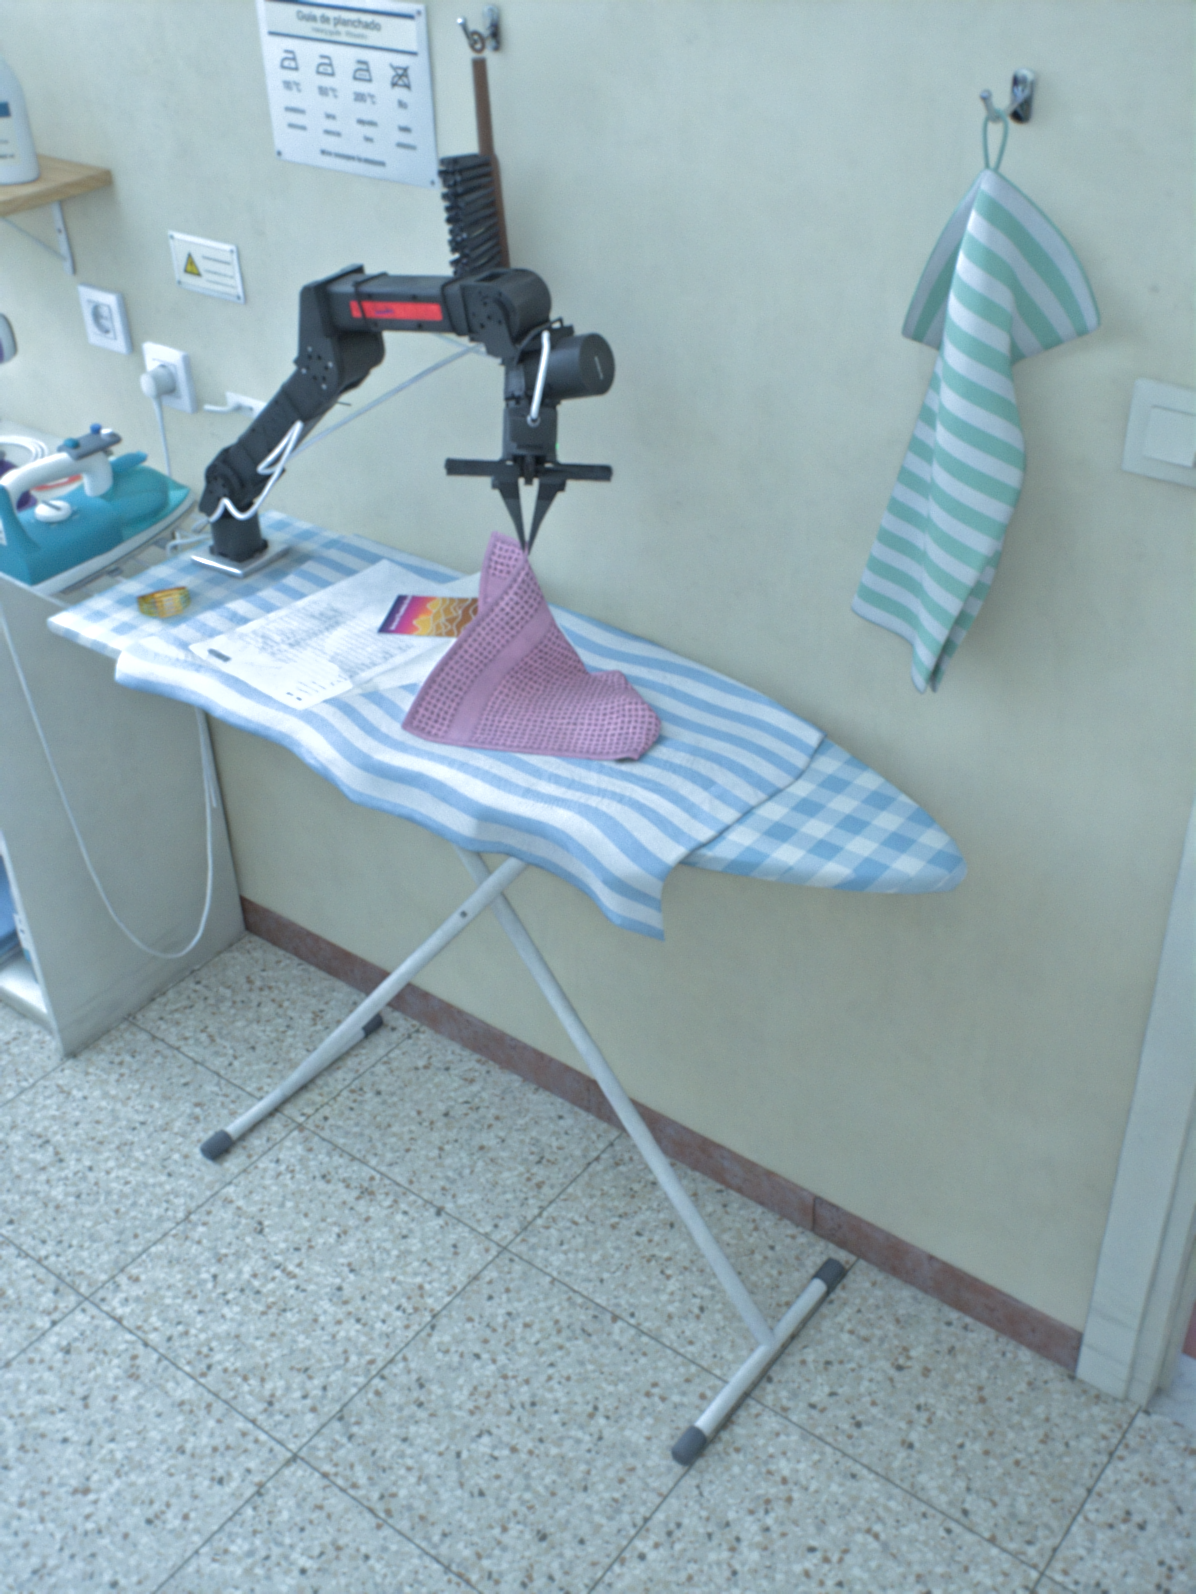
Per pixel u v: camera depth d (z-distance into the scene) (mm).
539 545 2074
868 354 1666
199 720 2352
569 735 1795
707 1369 2193
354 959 2778
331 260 2063
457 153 1865
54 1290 2329
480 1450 2106
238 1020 2767
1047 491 1617
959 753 1829
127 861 2673
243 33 1977
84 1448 2125
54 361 2521
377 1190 2459
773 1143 2344
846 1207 2312
